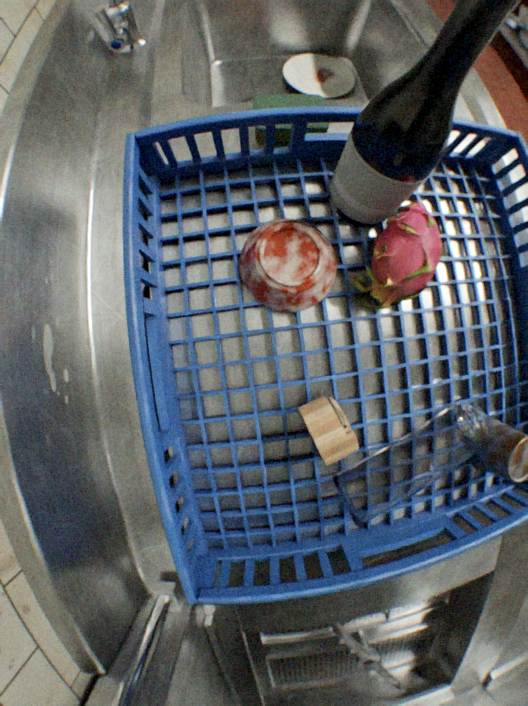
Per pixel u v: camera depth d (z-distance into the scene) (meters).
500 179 0.354
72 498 0.235
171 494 0.254
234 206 0.344
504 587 0.325
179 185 0.344
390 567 0.244
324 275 0.313
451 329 0.337
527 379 0.333
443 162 0.346
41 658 0.122
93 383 0.319
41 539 0.175
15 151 0.187
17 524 0.165
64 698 0.109
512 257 0.339
